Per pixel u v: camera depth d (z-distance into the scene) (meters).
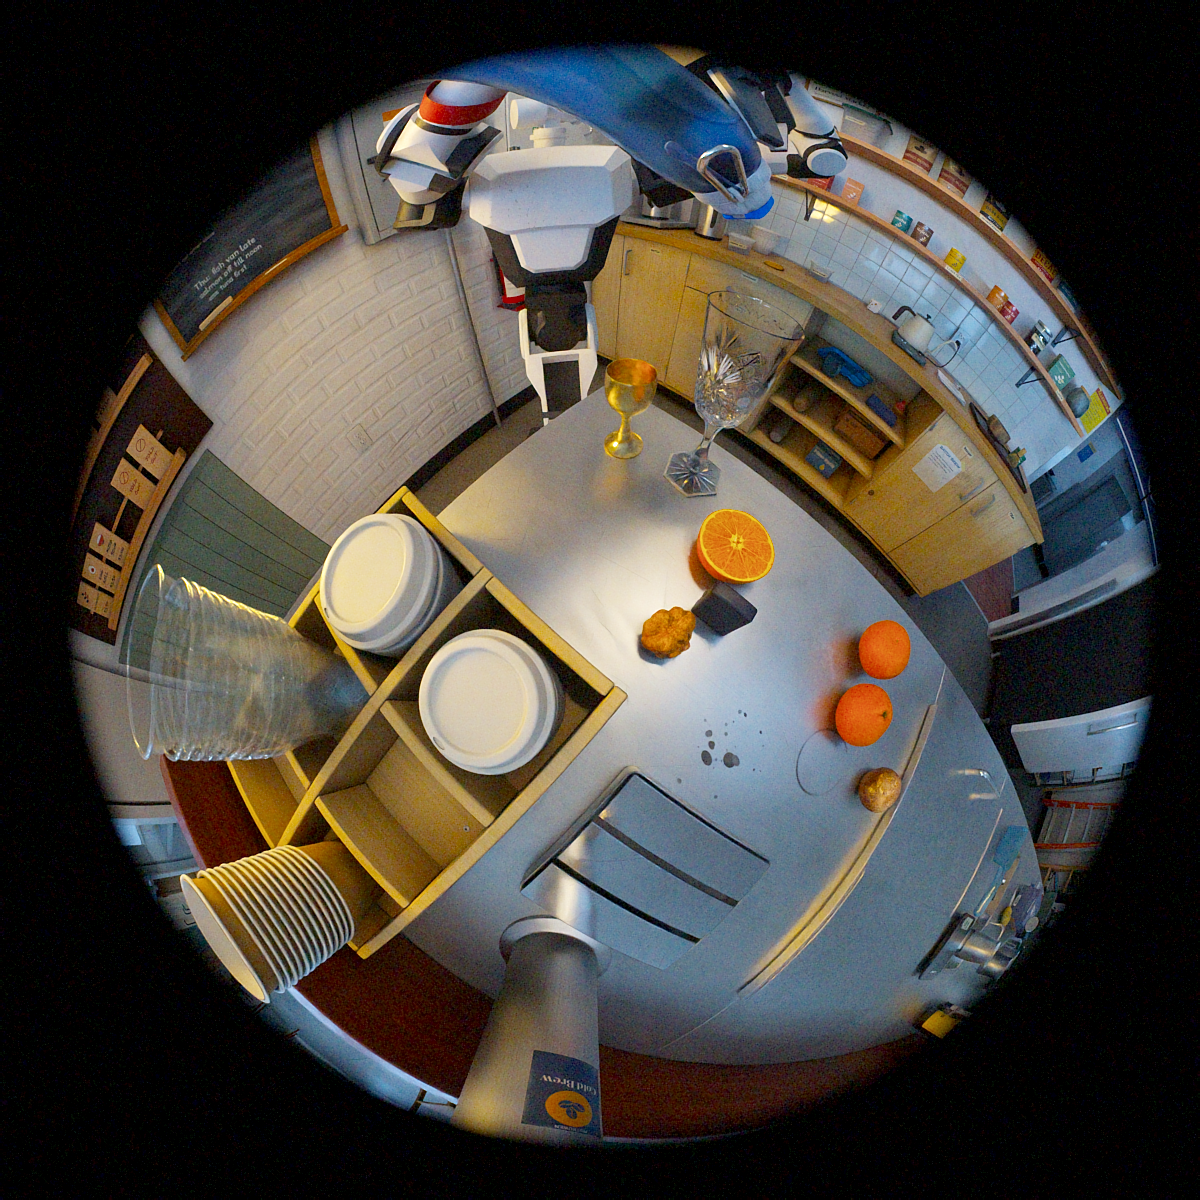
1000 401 0.527
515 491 0.299
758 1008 0.131
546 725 0.165
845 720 0.222
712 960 0.167
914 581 1.193
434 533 0.200
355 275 0.419
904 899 0.158
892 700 0.253
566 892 0.173
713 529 0.262
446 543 0.198
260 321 0.271
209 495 0.421
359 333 0.595
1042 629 0.780
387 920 0.144
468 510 0.290
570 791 0.222
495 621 0.242
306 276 0.290
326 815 0.132
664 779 0.228
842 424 1.089
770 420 1.454
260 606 0.817
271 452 0.586
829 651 0.267
